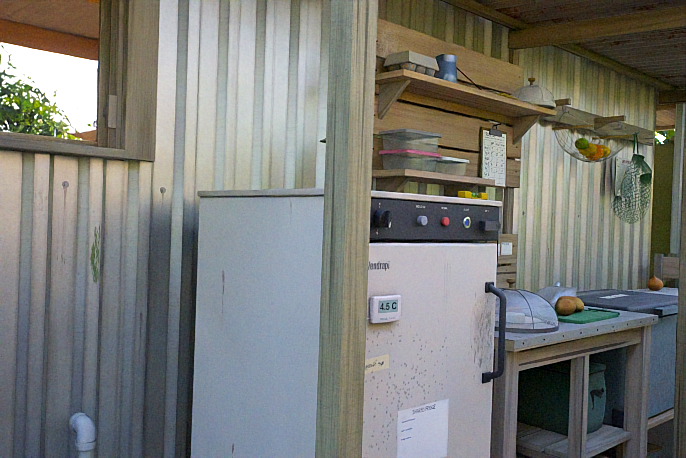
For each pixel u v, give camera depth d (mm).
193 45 1750
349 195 1085
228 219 1502
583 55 3078
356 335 1106
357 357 1109
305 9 2008
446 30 2511
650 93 3794
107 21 1676
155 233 1718
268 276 1385
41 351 1507
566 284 3206
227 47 1825
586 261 3293
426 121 2262
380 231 1293
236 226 1477
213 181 1833
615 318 2145
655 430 3073
